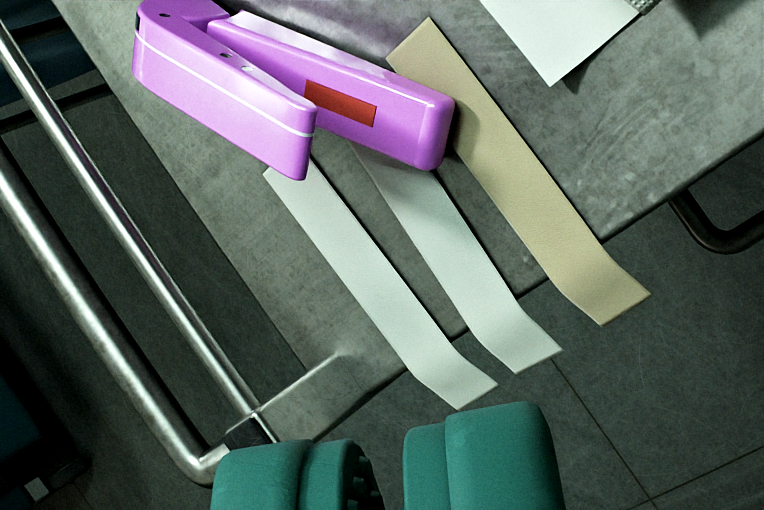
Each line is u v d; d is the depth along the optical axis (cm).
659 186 36.0
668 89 34.6
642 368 143.9
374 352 45.4
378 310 44.3
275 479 8.0
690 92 34.2
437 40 38.5
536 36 36.0
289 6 41.6
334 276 45.1
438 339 43.1
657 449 146.8
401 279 43.1
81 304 49.8
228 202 46.9
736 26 32.6
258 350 182.2
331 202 43.7
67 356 213.3
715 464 142.6
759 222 41.8
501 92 38.0
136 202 186.1
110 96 180.7
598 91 36.0
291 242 45.7
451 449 7.9
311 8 41.1
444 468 7.8
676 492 147.5
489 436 7.9
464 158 39.6
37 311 213.8
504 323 41.2
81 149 44.1
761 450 138.0
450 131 39.5
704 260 133.7
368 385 46.2
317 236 44.7
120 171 185.6
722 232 43.1
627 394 146.5
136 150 181.7
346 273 44.5
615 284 38.5
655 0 32.1
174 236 183.7
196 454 49.5
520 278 40.2
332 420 44.6
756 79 32.9
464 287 41.6
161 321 193.3
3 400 203.0
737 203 128.7
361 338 45.5
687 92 34.3
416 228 41.9
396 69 39.8
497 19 36.2
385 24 39.6
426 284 42.7
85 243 197.6
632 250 138.7
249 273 47.7
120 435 212.8
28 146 197.5
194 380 194.0
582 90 36.3
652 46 34.4
